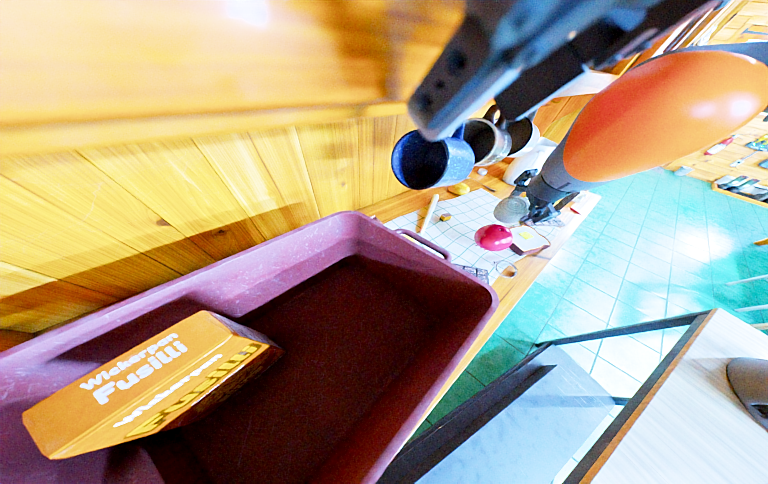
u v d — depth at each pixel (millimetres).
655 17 72
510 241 520
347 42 65
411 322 420
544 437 793
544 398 883
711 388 456
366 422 267
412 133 263
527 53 52
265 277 333
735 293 1835
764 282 1997
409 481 692
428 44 83
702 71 171
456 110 76
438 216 682
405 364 365
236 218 413
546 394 894
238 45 51
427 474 687
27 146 54
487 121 298
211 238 409
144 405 175
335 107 97
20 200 232
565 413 855
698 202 3133
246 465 264
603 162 258
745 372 466
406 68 84
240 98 59
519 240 614
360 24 64
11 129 51
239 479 255
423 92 73
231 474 257
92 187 260
